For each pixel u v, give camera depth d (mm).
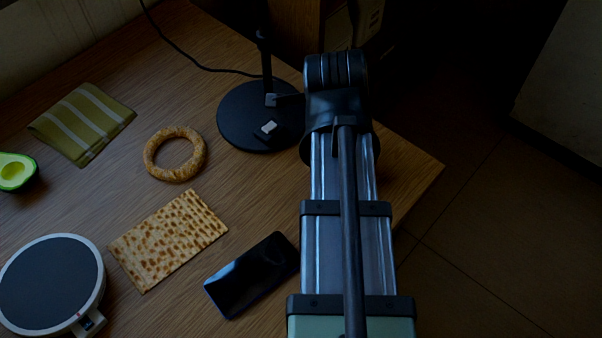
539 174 1843
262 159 919
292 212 855
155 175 891
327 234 412
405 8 1665
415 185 885
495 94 2069
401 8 1665
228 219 848
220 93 1012
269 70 882
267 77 894
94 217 852
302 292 382
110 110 979
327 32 1331
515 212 1753
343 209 386
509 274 1623
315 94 534
